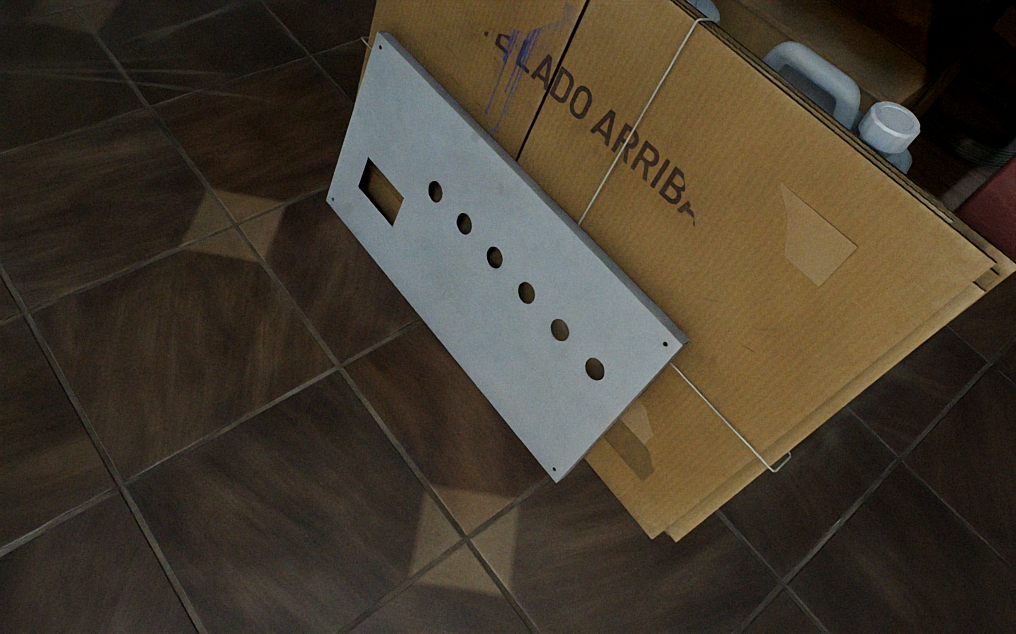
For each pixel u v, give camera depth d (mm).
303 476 810
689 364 698
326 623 732
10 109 1022
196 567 739
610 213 708
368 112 899
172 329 880
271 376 870
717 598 818
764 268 604
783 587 841
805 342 600
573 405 795
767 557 856
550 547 816
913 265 518
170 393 835
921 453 977
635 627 784
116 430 801
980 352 1098
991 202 495
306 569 757
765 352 632
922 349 1080
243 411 839
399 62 832
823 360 594
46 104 1039
